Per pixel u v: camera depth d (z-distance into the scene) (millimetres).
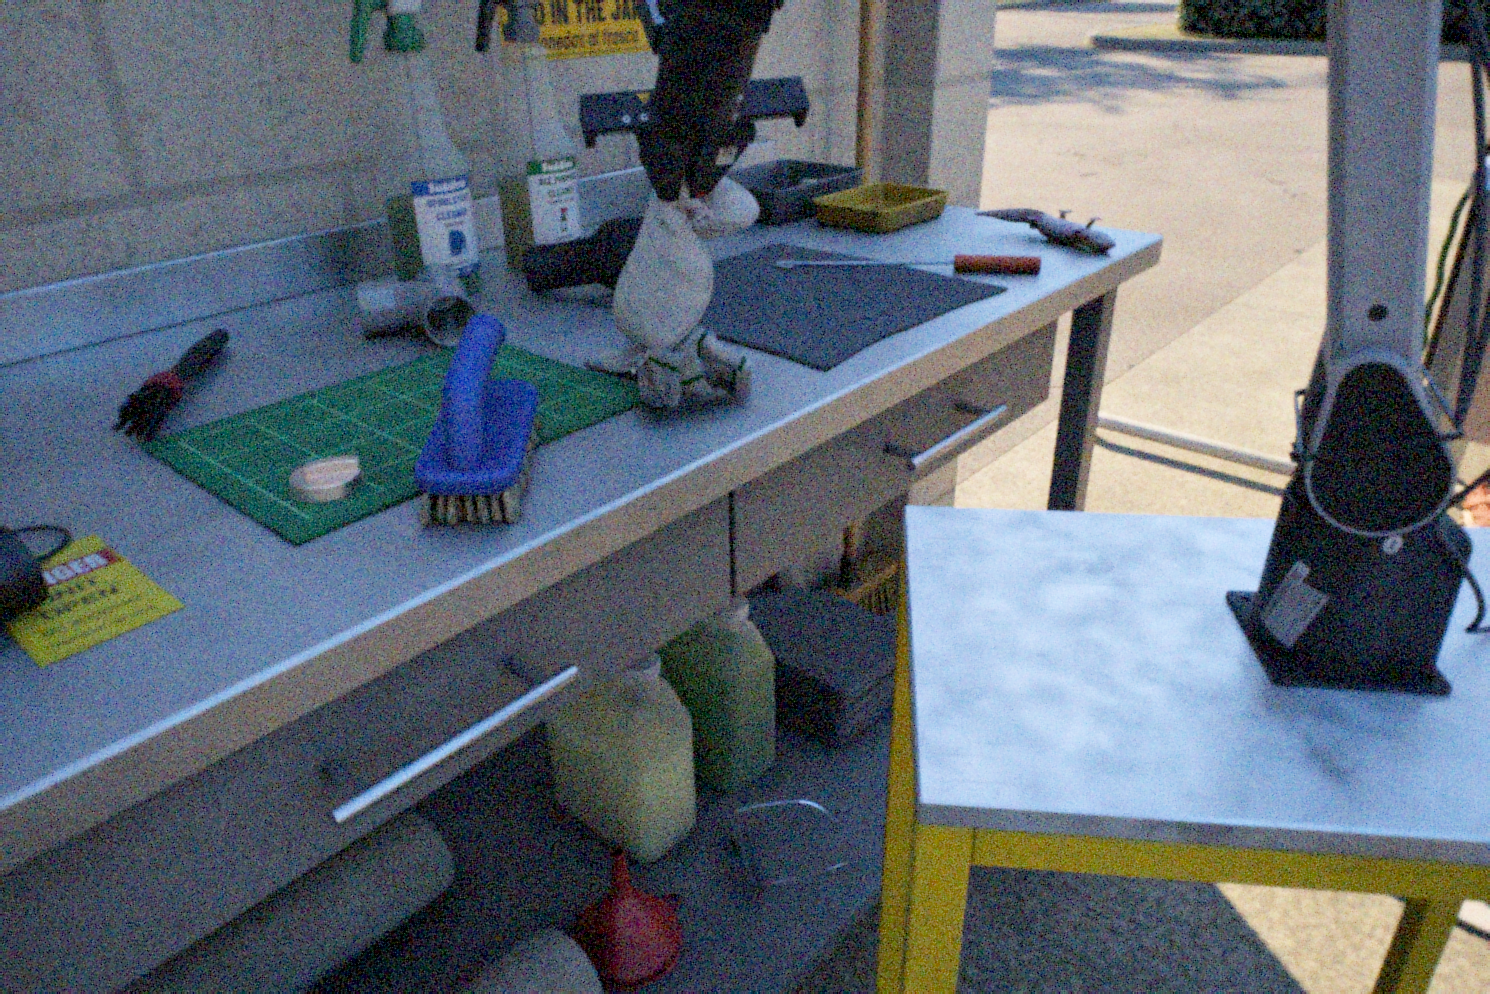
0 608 523
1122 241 1226
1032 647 589
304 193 1074
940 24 1673
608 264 1019
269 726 511
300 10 1019
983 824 486
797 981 1167
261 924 1095
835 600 1639
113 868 508
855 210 1279
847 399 821
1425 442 477
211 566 592
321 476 662
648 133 676
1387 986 880
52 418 795
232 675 500
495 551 602
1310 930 1433
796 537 888
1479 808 472
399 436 743
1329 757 504
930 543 696
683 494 701
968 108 1810
